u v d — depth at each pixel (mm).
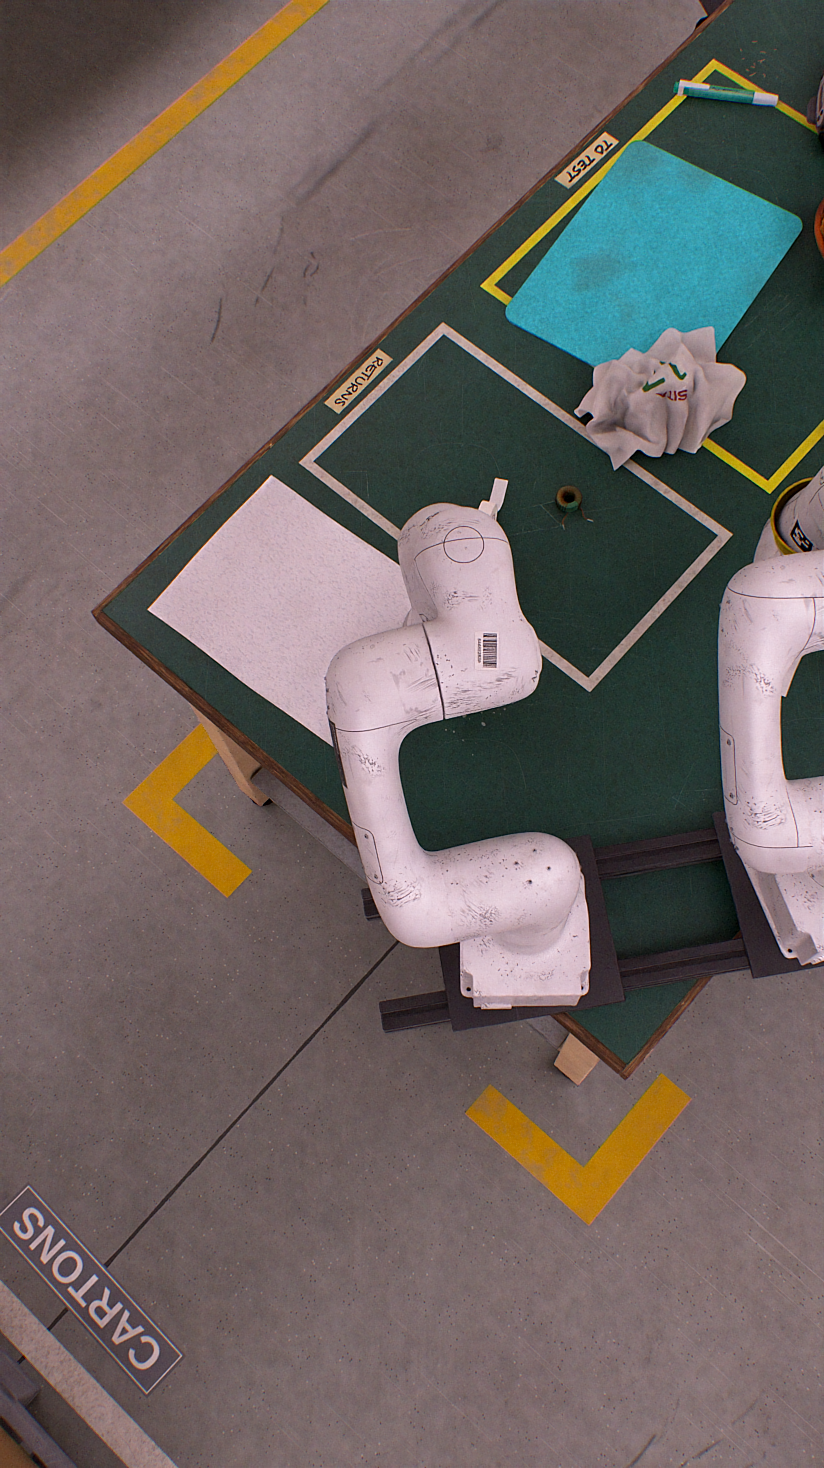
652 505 1572
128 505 2443
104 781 2278
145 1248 2041
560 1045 1935
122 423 2497
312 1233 2041
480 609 1043
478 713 1498
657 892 1428
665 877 1433
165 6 2810
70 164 2689
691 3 2770
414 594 1185
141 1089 2116
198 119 2714
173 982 2167
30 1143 2095
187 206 2648
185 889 2215
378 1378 1975
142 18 2802
